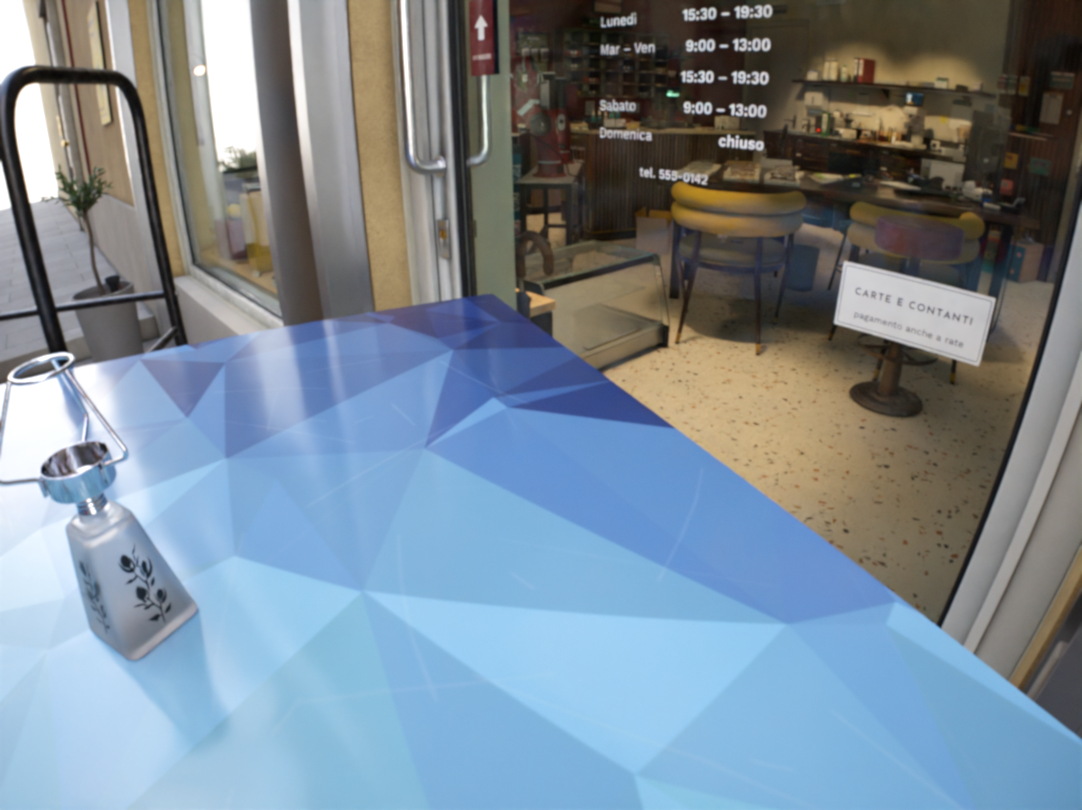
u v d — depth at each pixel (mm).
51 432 565
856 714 293
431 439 557
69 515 441
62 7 3980
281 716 296
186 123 2542
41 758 251
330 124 1023
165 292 1236
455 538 433
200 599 369
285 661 329
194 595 372
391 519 452
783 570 398
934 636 336
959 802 240
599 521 450
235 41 4621
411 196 1136
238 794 252
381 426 579
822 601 370
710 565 405
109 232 4179
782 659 331
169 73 2361
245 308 2191
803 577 391
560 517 455
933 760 262
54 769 247
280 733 286
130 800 240
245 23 1044
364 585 389
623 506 466
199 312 2394
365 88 1000
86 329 2686
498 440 555
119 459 289
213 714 292
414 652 340
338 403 623
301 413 603
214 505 462
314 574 396
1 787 235
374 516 455
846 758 271
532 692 316
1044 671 442
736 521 447
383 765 274
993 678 302
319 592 381
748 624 356
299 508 462
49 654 313
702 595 380
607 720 300
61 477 305
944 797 243
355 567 404
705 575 396
